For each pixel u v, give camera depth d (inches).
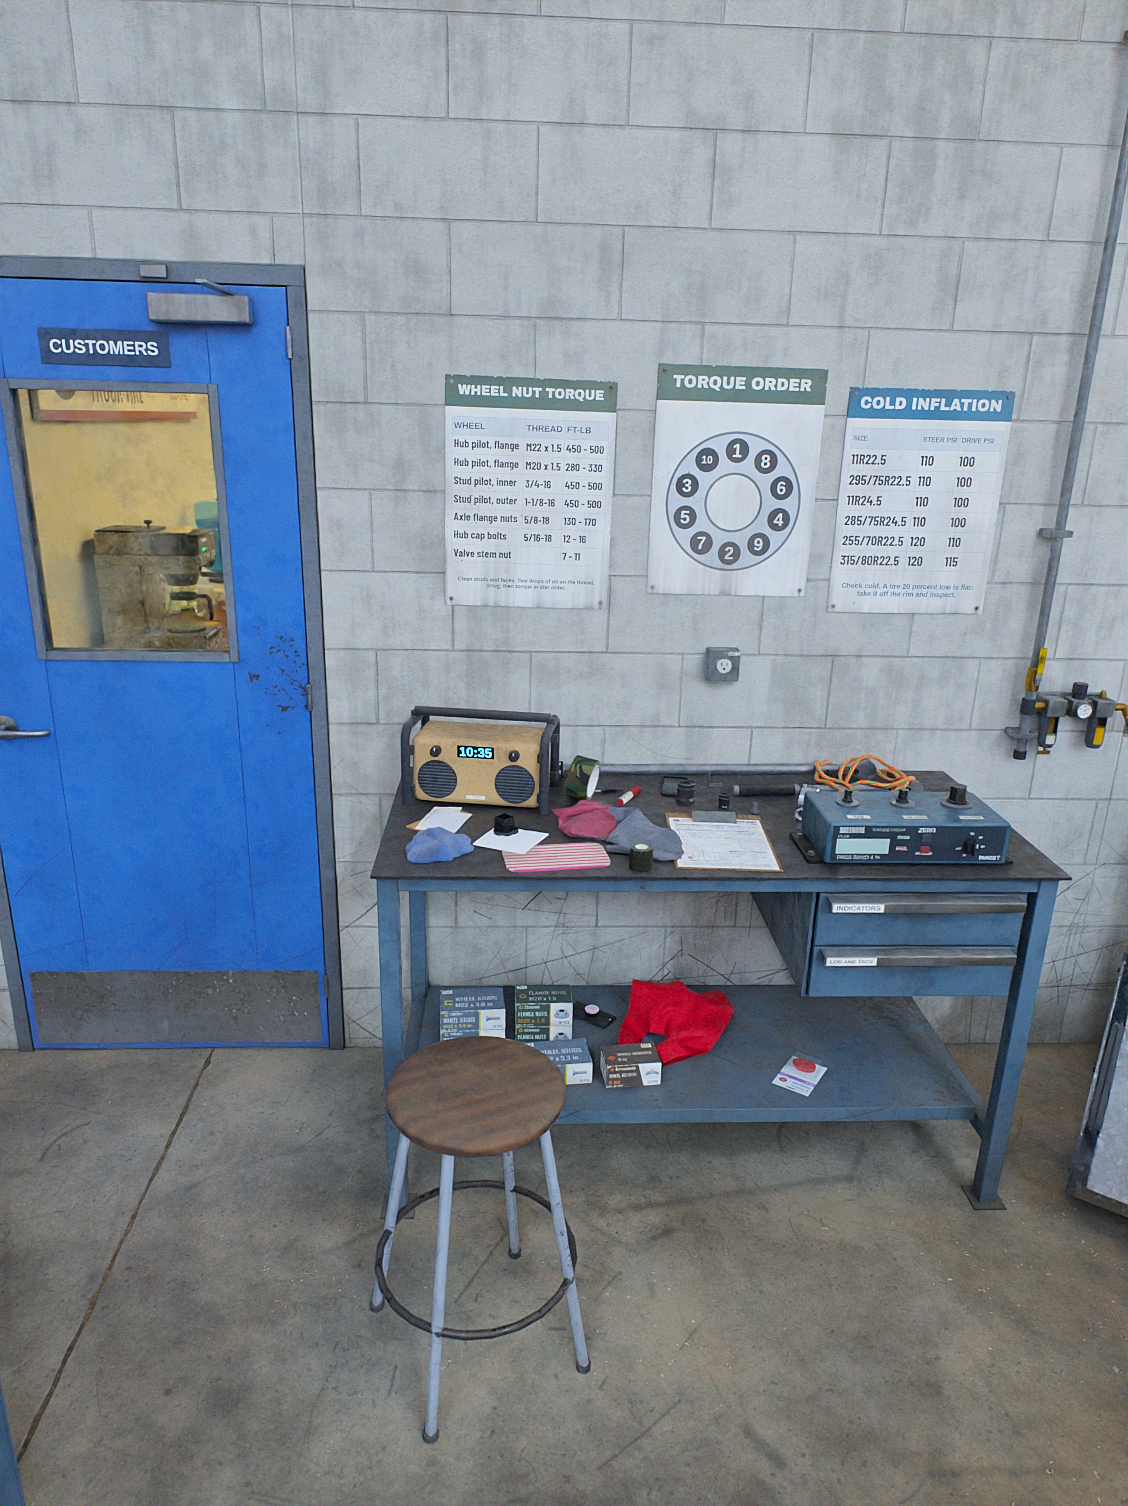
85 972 114.89
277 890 112.81
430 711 97.52
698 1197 98.44
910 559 104.43
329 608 103.40
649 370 97.54
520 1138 70.02
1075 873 117.18
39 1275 87.70
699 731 109.50
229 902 113.02
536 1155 103.47
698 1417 76.72
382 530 101.17
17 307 92.97
